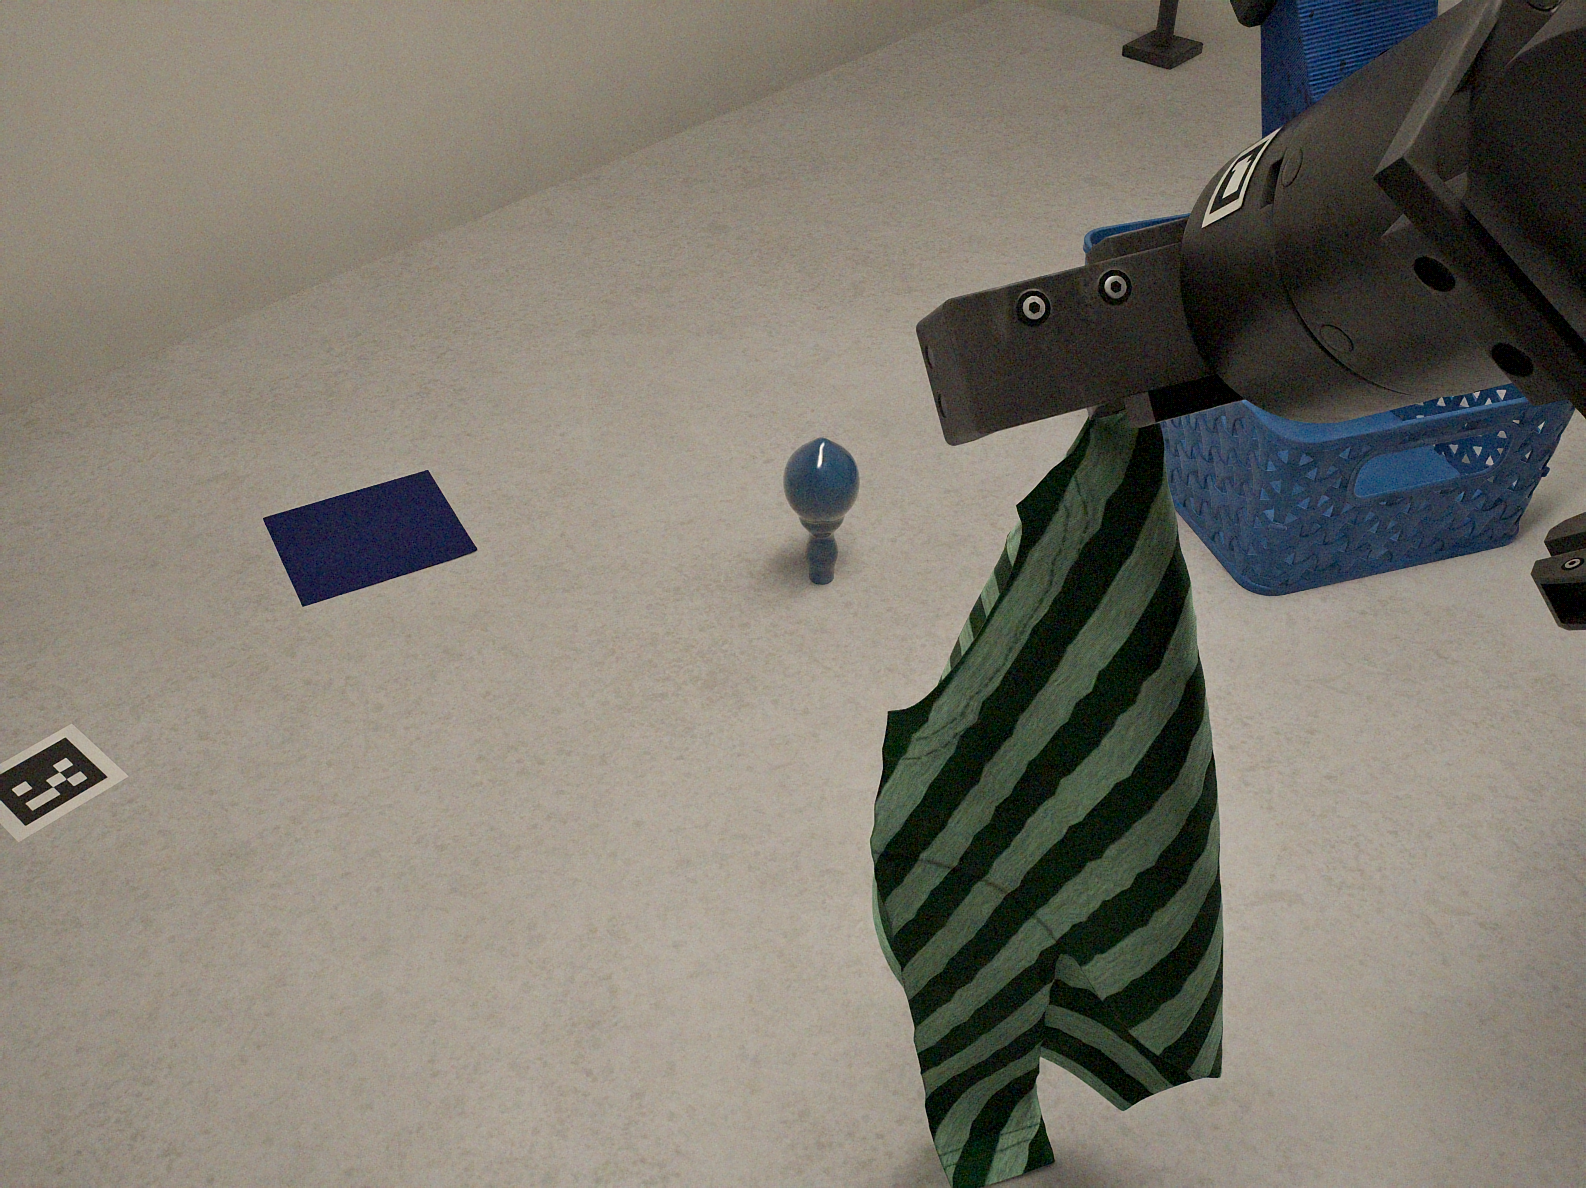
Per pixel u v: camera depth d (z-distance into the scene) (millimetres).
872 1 1682
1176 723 444
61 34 1061
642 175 1356
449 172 1355
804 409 1055
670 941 705
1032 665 442
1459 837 748
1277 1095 640
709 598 898
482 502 976
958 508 963
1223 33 1759
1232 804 766
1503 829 751
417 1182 615
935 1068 592
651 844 751
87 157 1111
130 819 769
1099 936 504
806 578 911
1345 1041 660
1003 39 1605
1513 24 201
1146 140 1399
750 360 1107
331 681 846
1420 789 773
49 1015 679
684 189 1333
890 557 926
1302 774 782
